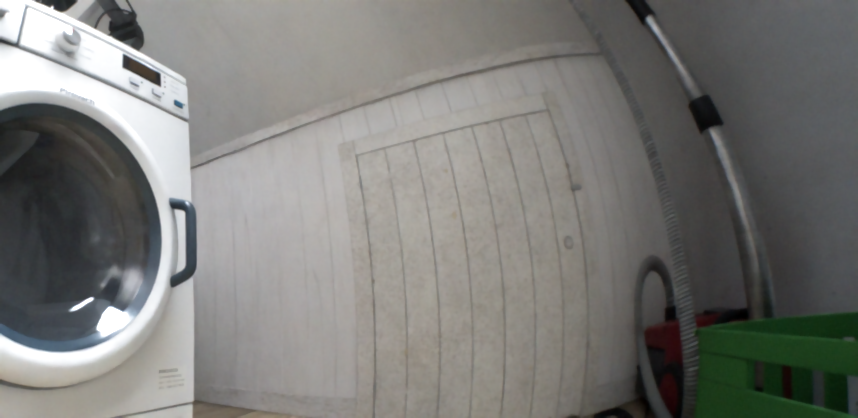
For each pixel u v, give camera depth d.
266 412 1.155
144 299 0.581
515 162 0.609
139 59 0.689
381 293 0.913
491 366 0.643
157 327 0.636
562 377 0.459
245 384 1.254
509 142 0.618
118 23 1.025
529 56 0.502
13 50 0.508
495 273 0.662
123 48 0.661
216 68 1.194
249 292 1.288
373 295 0.937
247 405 1.222
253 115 1.261
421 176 0.837
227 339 1.340
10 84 0.460
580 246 0.446
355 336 0.973
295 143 1.183
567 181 0.472
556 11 0.297
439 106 0.790
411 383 0.812
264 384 1.195
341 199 1.044
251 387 1.234
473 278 0.710
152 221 0.620
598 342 0.365
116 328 0.544
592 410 0.334
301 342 1.109
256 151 1.312
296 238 1.161
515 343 0.597
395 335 0.868
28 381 0.444
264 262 1.251
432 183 0.810
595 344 0.374
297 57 1.016
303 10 0.890
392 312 0.882
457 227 0.752
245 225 1.328
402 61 0.831
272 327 1.200
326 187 1.086
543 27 0.395
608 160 0.319
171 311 0.662
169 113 0.730
